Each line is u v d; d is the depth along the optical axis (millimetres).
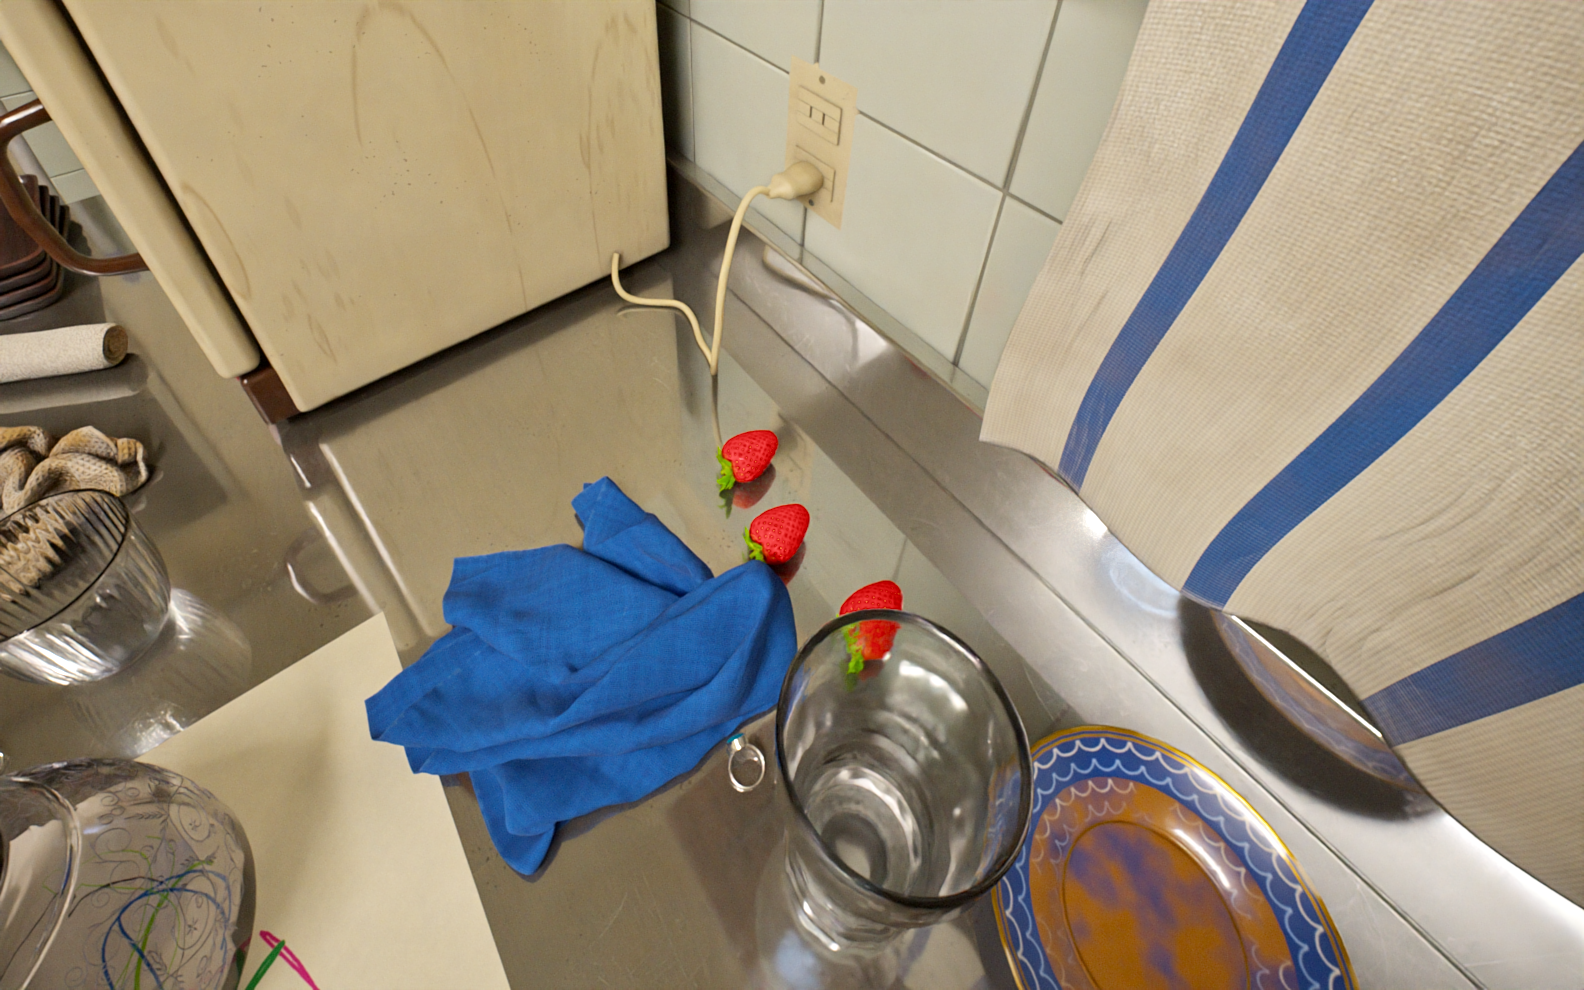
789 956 319
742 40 540
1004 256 408
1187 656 374
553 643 406
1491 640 154
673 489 500
